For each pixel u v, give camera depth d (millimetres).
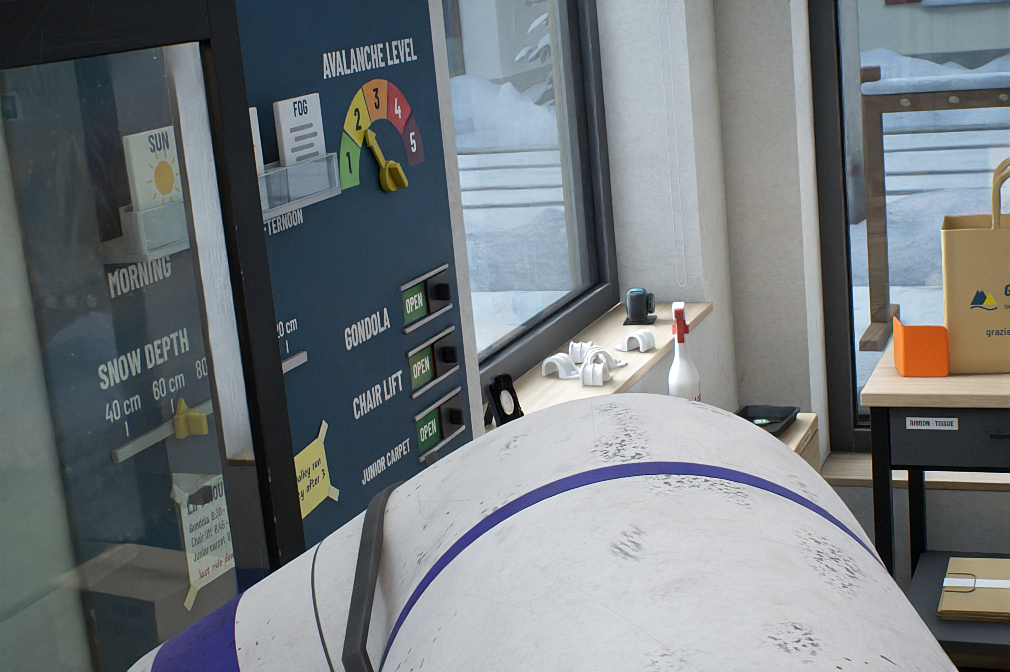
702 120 3570
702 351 3567
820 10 3770
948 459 3138
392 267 2074
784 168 3695
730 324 3808
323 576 378
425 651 287
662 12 3455
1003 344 3169
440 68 2244
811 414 3109
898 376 3241
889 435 3188
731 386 3816
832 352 3968
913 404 3120
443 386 2224
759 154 3708
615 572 267
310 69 1871
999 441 3092
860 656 238
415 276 2140
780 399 3839
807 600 256
